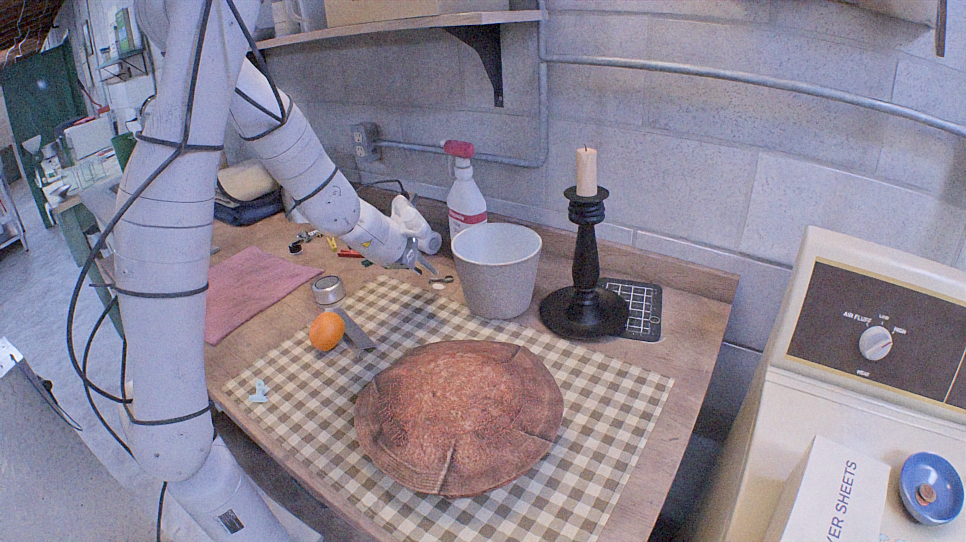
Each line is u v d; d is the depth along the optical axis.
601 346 0.740
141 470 1.429
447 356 0.619
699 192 0.771
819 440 0.376
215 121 0.330
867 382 0.501
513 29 0.823
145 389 0.336
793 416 0.504
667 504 1.207
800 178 0.648
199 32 0.282
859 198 0.598
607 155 0.845
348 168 1.319
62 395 1.748
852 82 0.529
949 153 0.468
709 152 0.727
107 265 1.107
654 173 0.806
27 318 2.365
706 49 0.645
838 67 0.533
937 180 0.498
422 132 1.084
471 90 0.948
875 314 0.487
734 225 0.758
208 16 0.275
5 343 0.825
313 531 0.577
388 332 0.801
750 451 0.474
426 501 0.513
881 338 0.475
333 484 0.534
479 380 0.557
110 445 1.517
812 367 0.548
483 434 0.508
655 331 0.756
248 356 0.756
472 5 0.700
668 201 0.815
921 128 0.485
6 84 3.004
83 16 2.498
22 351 2.040
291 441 0.594
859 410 0.490
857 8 0.471
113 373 1.914
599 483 0.520
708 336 0.737
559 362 0.713
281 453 0.577
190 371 0.367
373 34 1.020
